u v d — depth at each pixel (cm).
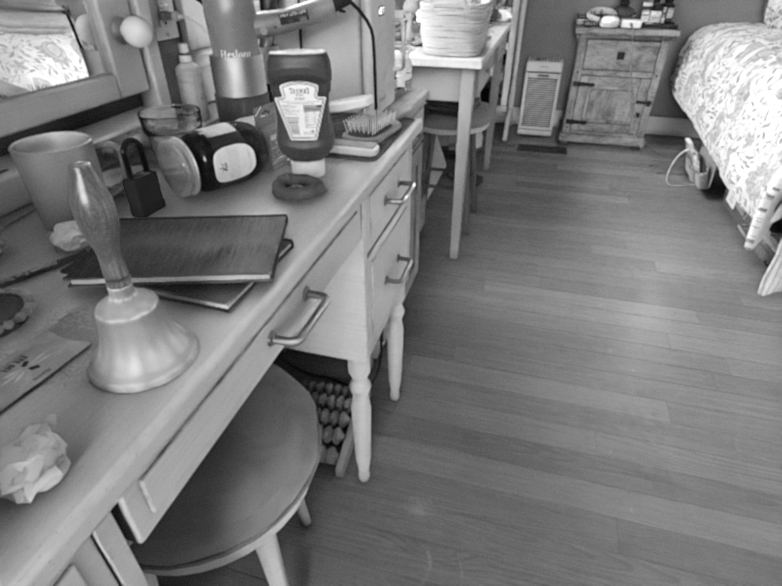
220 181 66.8
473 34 161.2
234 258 49.8
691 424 133.9
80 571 32.7
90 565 33.5
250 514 64.7
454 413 137.0
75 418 35.4
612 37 291.8
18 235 58.5
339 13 98.7
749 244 171.4
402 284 116.7
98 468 32.0
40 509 29.6
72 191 32.1
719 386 145.7
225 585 99.6
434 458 124.8
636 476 120.5
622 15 297.5
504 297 183.5
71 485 31.0
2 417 35.5
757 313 175.4
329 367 152.2
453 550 105.5
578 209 247.0
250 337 45.8
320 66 65.1
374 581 100.3
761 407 139.0
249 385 51.3
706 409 138.3
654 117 345.6
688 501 115.0
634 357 156.2
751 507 113.8
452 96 173.9
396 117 96.1
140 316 36.7
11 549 27.6
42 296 48.1
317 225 60.8
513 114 368.6
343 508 113.5
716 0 303.7
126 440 33.8
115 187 63.6
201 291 46.9
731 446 127.9
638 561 103.6
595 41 295.8
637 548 105.9
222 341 42.5
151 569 63.2
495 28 231.9
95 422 35.1
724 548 105.9
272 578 78.8
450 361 154.7
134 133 80.5
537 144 331.7
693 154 261.8
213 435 46.0
